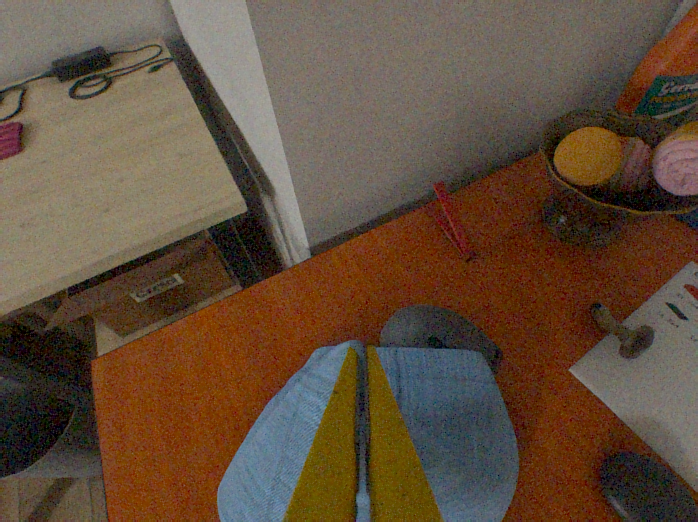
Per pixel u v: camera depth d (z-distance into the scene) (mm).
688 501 264
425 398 314
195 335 396
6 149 620
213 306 415
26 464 889
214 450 328
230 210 514
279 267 1296
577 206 364
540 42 420
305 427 176
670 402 317
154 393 363
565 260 411
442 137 460
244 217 1426
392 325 342
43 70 815
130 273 739
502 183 487
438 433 292
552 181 378
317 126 360
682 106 467
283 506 179
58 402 1009
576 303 380
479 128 482
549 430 314
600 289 386
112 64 791
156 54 799
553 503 284
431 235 447
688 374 329
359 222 508
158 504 307
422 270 419
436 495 221
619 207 324
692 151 305
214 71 612
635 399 321
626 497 268
